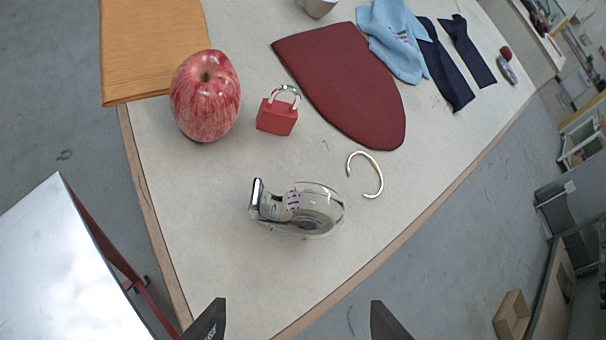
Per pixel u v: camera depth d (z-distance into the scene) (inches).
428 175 17.24
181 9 14.58
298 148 14.11
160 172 10.97
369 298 50.29
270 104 12.49
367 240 13.46
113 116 45.42
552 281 67.88
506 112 28.14
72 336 8.53
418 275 56.68
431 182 17.09
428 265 58.84
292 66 15.94
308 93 15.60
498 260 69.88
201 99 10.06
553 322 60.53
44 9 47.27
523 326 58.90
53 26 46.77
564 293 67.85
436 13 30.84
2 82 37.94
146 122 11.57
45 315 8.34
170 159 11.37
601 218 66.17
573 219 82.59
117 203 40.26
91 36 49.67
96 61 48.05
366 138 15.86
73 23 49.05
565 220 85.58
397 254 56.80
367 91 17.59
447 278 59.51
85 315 9.08
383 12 22.45
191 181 11.36
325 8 18.09
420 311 53.18
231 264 10.64
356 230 13.45
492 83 29.55
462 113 22.69
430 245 61.43
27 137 37.15
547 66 67.98
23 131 37.14
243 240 11.22
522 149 108.22
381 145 16.14
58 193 10.37
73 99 43.29
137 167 10.67
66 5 49.98
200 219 10.88
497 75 32.01
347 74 17.44
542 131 135.29
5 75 38.64
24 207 9.43
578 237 81.45
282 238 11.89
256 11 17.34
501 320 56.97
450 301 57.17
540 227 89.25
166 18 13.91
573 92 224.36
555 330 59.61
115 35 12.25
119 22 12.65
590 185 74.92
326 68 16.82
